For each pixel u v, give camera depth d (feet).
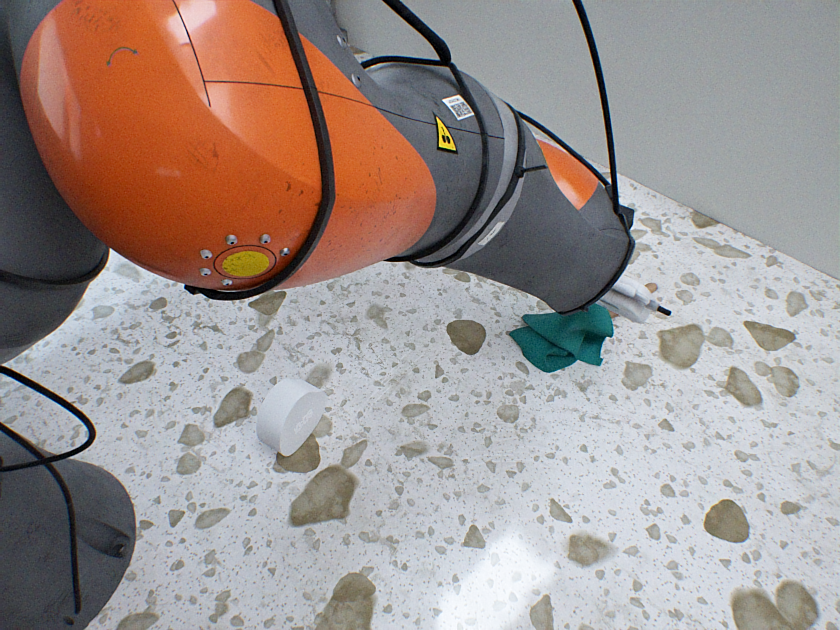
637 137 3.637
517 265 1.495
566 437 2.633
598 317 2.739
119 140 0.635
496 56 4.005
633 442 2.624
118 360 2.851
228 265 0.748
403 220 0.939
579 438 2.631
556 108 3.919
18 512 1.776
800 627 2.150
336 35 0.799
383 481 2.484
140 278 3.198
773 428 2.682
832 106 2.826
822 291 3.238
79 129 0.647
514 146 1.272
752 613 2.179
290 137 0.686
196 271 0.757
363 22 4.688
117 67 0.618
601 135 3.804
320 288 3.177
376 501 2.428
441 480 2.492
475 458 2.560
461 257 1.387
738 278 3.289
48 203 0.969
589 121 3.805
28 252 0.960
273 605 2.166
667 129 3.473
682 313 3.115
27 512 1.813
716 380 2.845
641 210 3.647
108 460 2.518
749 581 2.252
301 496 2.435
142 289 3.148
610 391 2.794
